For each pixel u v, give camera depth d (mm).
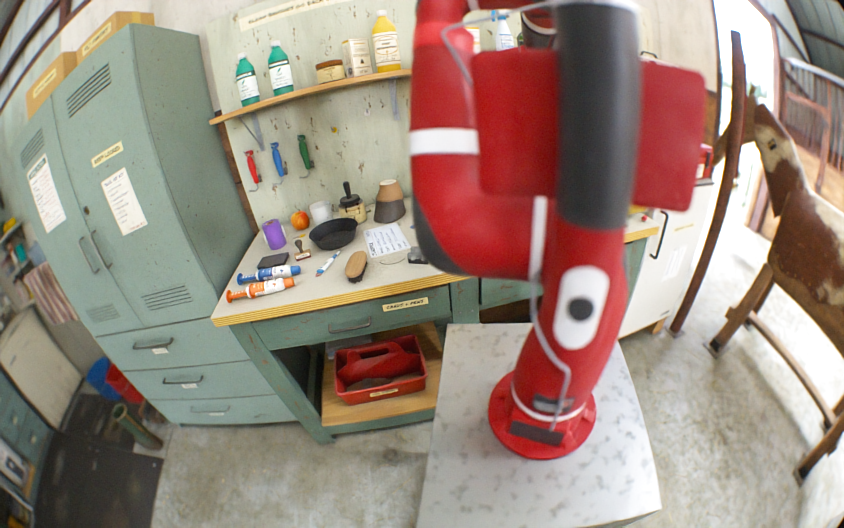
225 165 1054
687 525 561
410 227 1055
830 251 419
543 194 312
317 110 1045
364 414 1207
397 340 1414
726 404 937
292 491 1057
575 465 391
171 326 903
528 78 248
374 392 1210
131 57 430
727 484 600
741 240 2057
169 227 720
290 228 1216
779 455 497
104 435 1122
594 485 350
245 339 859
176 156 714
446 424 508
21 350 808
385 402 1251
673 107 199
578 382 352
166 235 730
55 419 975
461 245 390
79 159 508
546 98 252
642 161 244
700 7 830
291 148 1103
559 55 204
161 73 584
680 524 585
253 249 1103
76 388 1391
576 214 261
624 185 227
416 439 1270
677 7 864
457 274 435
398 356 1290
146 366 989
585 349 325
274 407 1229
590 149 220
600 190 234
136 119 531
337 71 850
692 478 733
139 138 562
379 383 1294
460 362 626
